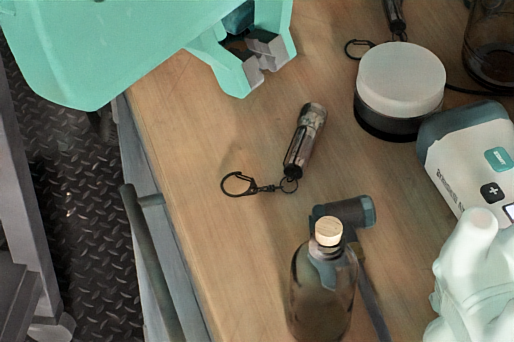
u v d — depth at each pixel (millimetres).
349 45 815
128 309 1627
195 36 451
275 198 708
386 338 638
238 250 677
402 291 672
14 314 1361
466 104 728
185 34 445
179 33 442
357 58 802
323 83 785
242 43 802
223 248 676
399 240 698
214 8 453
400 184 730
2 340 1334
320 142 746
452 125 708
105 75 421
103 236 1710
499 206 669
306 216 701
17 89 1895
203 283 658
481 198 675
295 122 756
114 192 1770
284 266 673
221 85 501
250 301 653
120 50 423
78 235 1705
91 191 1766
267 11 500
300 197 711
